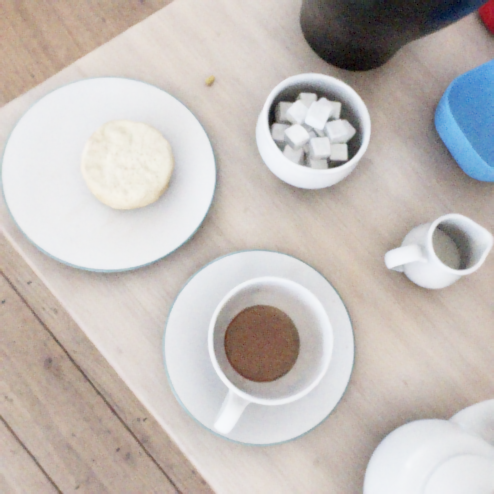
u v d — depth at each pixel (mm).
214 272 397
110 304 396
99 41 772
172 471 1068
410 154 468
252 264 404
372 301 429
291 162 386
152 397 385
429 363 424
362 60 456
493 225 464
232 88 456
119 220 405
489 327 440
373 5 347
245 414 379
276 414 382
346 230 441
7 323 1085
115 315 395
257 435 373
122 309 396
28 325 1091
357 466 396
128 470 1055
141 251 397
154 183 392
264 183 440
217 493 378
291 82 404
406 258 383
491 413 366
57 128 413
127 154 393
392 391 414
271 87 463
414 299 436
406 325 429
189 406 370
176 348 379
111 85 424
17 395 1056
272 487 383
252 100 457
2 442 1031
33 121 407
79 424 1061
